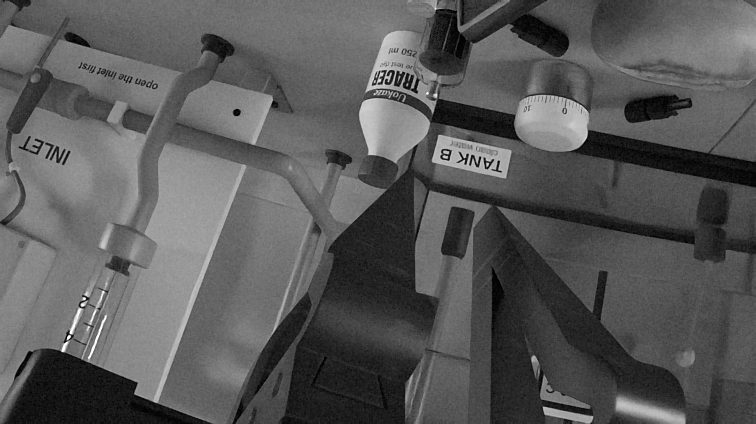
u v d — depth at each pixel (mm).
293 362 86
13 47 708
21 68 690
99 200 598
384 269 114
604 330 133
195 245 572
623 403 103
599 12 404
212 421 753
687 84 396
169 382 781
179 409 761
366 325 91
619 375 106
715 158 581
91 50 701
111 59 693
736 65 367
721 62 367
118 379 70
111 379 70
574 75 505
